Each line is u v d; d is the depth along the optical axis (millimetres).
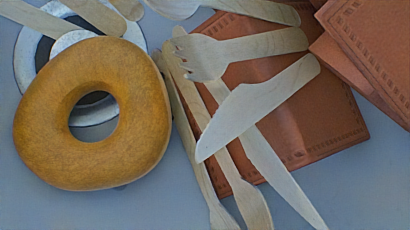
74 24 585
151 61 550
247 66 507
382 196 575
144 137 534
